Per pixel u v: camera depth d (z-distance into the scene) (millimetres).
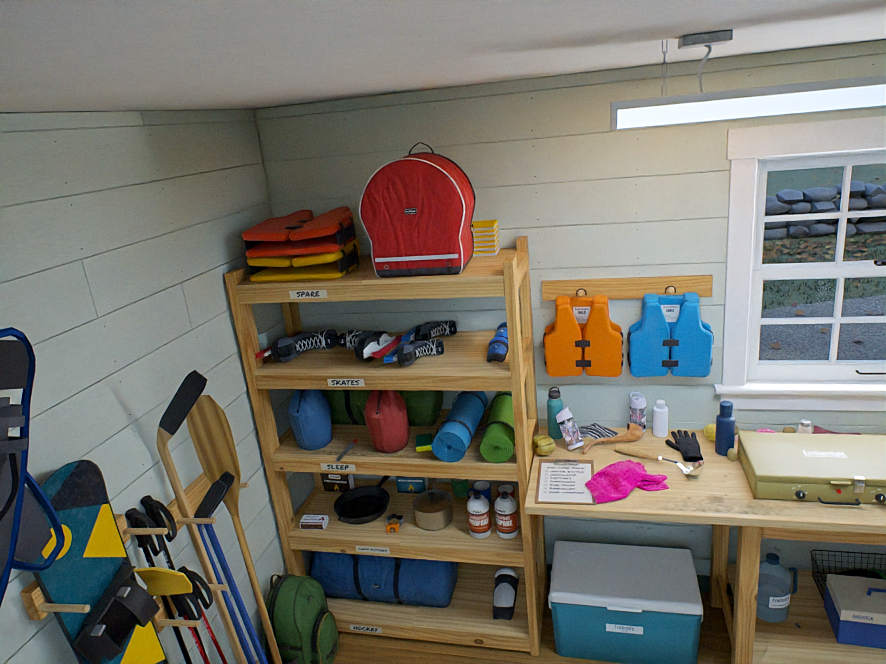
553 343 2675
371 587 2946
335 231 2387
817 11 1129
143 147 2093
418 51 1143
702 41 1317
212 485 2198
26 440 1340
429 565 2893
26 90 1151
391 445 2628
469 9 749
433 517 2762
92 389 1865
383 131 2667
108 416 1923
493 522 2808
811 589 2720
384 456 2630
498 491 2868
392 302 2915
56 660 1726
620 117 1401
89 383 1855
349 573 2969
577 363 2704
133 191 2044
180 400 2026
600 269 2652
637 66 2528
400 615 2939
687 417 2778
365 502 3043
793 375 2660
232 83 1420
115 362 1955
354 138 2704
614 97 2425
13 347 1350
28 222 1668
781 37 1650
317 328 3048
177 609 2117
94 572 1791
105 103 1638
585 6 812
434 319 2895
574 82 2439
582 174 2543
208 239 2427
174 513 2149
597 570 2744
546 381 2871
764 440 2428
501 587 2967
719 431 2513
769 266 2591
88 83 1136
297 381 2579
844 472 2181
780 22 1260
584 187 2558
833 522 2094
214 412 2215
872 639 2403
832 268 2491
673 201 2500
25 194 1661
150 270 2113
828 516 2124
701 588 3024
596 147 2498
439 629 2840
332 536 2820
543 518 3067
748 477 2332
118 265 1975
